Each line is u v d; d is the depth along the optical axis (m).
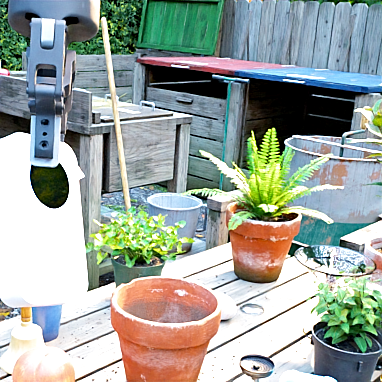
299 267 1.374
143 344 0.794
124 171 2.675
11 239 0.450
